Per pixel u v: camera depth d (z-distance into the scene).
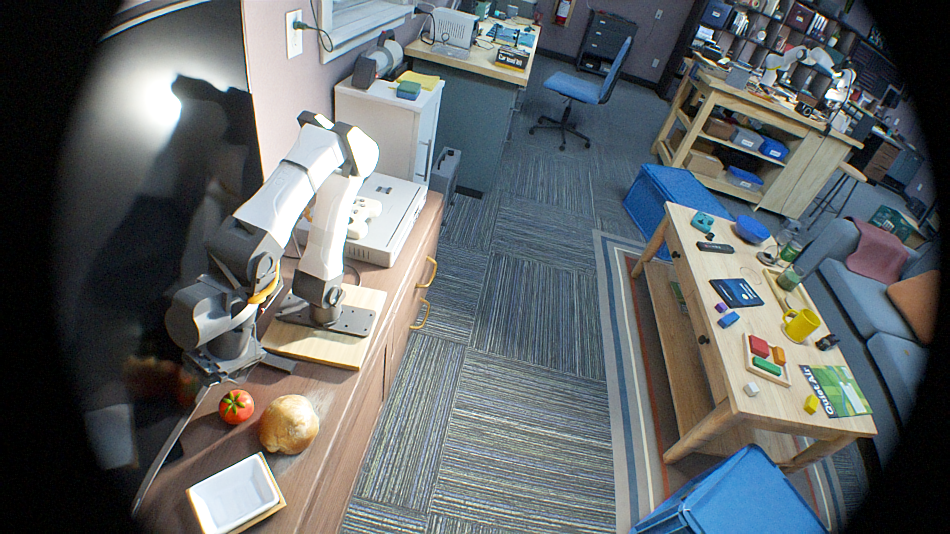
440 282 1.755
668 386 1.600
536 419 1.368
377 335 0.832
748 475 1.017
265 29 0.820
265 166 0.994
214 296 0.444
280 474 0.589
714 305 1.332
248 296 0.504
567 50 5.383
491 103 1.949
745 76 2.502
